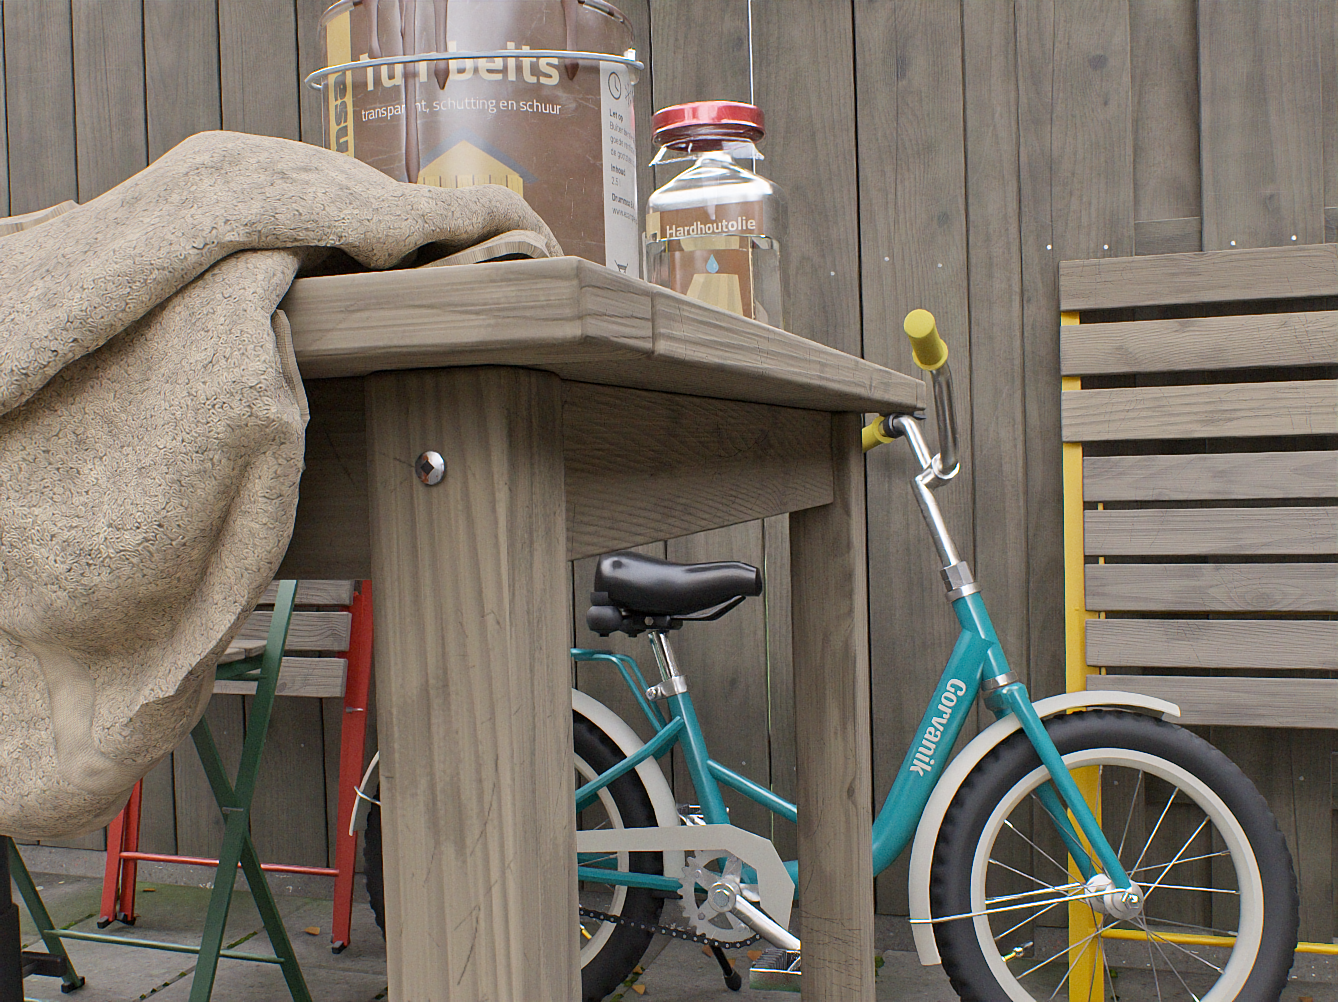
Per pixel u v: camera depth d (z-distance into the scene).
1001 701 1.423
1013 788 1.423
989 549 1.740
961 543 1.751
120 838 1.964
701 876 1.487
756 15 1.808
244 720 2.115
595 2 0.607
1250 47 1.618
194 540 0.397
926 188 1.747
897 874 1.795
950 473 1.491
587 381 0.557
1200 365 1.595
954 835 1.405
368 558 0.474
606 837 1.517
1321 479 1.519
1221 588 1.530
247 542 0.400
